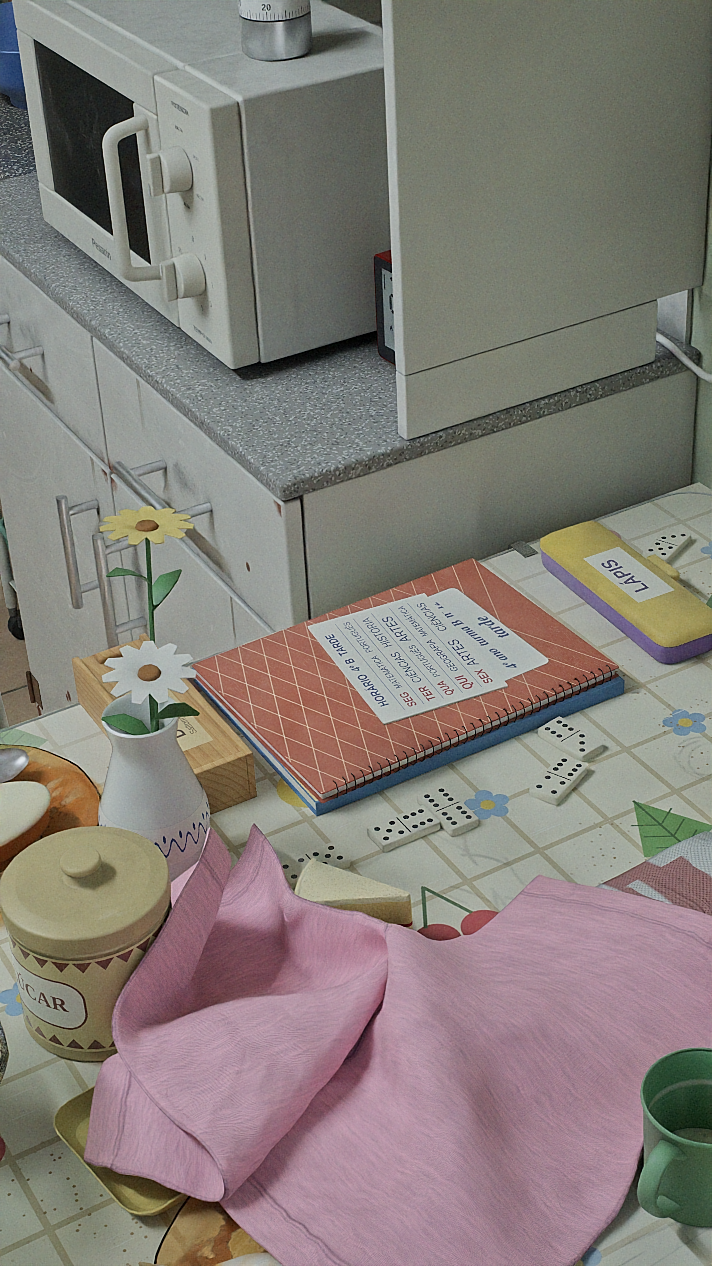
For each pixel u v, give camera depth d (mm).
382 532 1631
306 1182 1082
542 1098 1127
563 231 1577
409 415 1586
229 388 1695
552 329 1621
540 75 1493
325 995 1163
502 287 1572
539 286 1592
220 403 1672
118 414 1854
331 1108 1126
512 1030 1137
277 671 1498
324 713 1449
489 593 1578
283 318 1691
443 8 1420
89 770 1439
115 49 1699
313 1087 1116
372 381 1694
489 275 1560
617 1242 1061
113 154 1674
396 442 1597
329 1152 1097
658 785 1394
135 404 1802
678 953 1207
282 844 1358
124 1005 1148
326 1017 1146
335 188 1656
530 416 1651
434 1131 1073
